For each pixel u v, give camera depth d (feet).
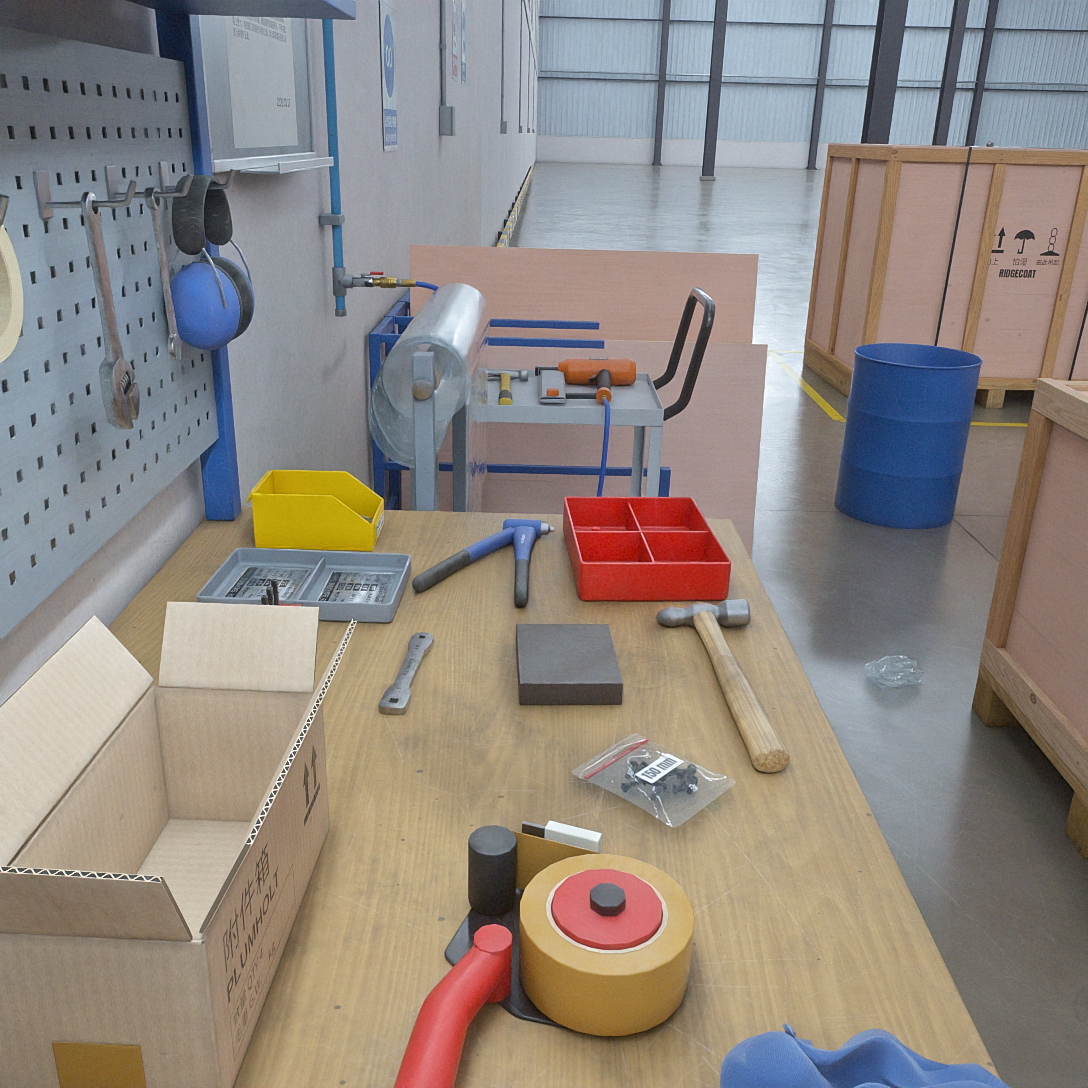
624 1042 2.090
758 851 2.659
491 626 3.824
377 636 3.724
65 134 3.083
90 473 3.308
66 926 1.744
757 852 2.655
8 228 2.769
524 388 8.830
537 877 2.276
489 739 3.113
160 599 3.965
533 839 2.411
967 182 17.074
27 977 1.806
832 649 9.513
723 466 10.528
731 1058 1.978
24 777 2.049
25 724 2.123
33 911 1.712
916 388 11.937
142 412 3.727
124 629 3.724
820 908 2.469
